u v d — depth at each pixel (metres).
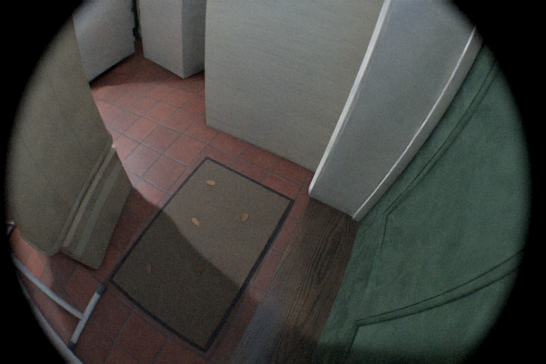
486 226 0.219
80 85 0.484
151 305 0.657
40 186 0.398
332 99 0.762
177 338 0.618
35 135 0.346
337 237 0.895
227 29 0.700
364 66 0.522
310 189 0.975
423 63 0.417
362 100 0.583
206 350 0.611
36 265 0.596
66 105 0.439
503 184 0.211
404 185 0.620
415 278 0.360
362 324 0.476
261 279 0.776
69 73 0.410
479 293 0.188
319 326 0.699
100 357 0.498
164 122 1.122
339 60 0.643
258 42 0.704
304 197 0.983
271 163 1.058
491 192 0.239
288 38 0.654
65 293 0.587
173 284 0.713
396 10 0.353
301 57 0.690
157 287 0.696
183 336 0.624
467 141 0.350
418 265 0.390
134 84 1.302
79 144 0.542
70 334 0.503
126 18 1.196
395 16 0.366
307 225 0.908
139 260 0.734
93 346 0.513
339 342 0.515
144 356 0.553
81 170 0.574
